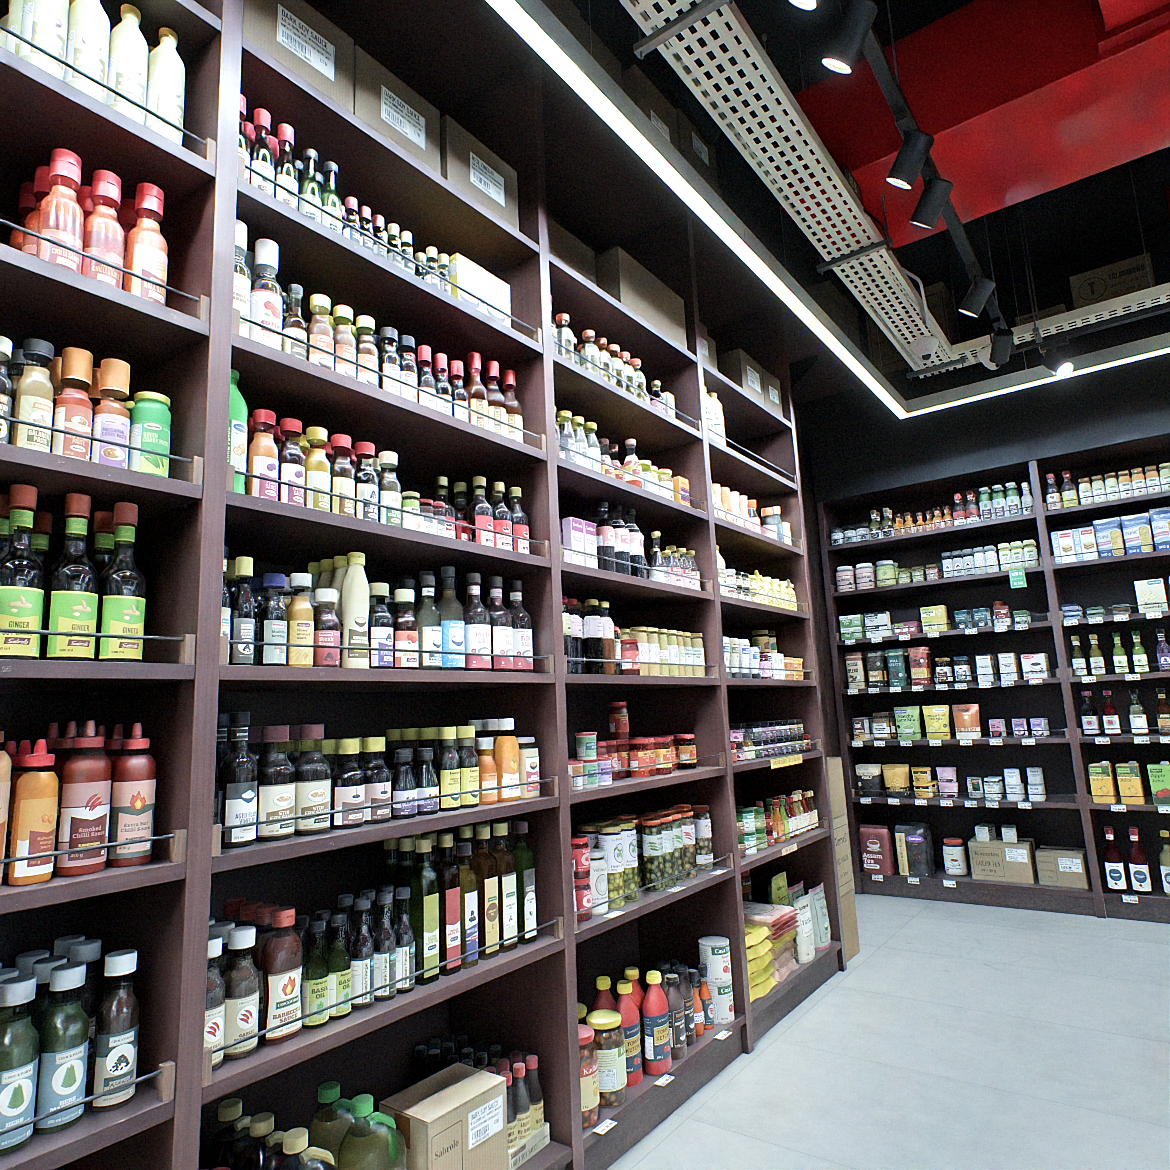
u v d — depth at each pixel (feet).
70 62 4.262
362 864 6.340
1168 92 7.887
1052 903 13.267
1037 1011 9.134
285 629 4.758
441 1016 6.769
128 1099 3.750
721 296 12.131
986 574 14.383
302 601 4.903
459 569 6.627
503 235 6.965
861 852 15.341
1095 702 14.220
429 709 7.137
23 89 3.977
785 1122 6.933
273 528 5.002
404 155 5.984
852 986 10.179
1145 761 13.694
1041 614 13.813
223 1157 4.685
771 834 9.869
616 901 7.067
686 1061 7.358
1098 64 7.493
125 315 4.219
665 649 8.349
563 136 8.647
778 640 11.841
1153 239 14.555
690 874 8.187
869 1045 8.413
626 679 7.438
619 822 7.512
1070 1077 7.539
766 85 6.790
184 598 4.302
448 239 6.987
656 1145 6.657
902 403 13.210
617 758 7.880
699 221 10.298
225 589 4.496
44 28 4.125
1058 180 9.141
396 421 5.854
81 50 4.278
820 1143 6.581
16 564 3.689
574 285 7.821
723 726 8.912
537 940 6.167
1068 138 8.462
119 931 4.299
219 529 4.358
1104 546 13.473
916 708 15.045
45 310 4.138
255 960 4.522
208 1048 3.969
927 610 15.061
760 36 10.108
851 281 10.007
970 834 15.169
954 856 14.597
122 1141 4.024
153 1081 3.918
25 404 3.818
